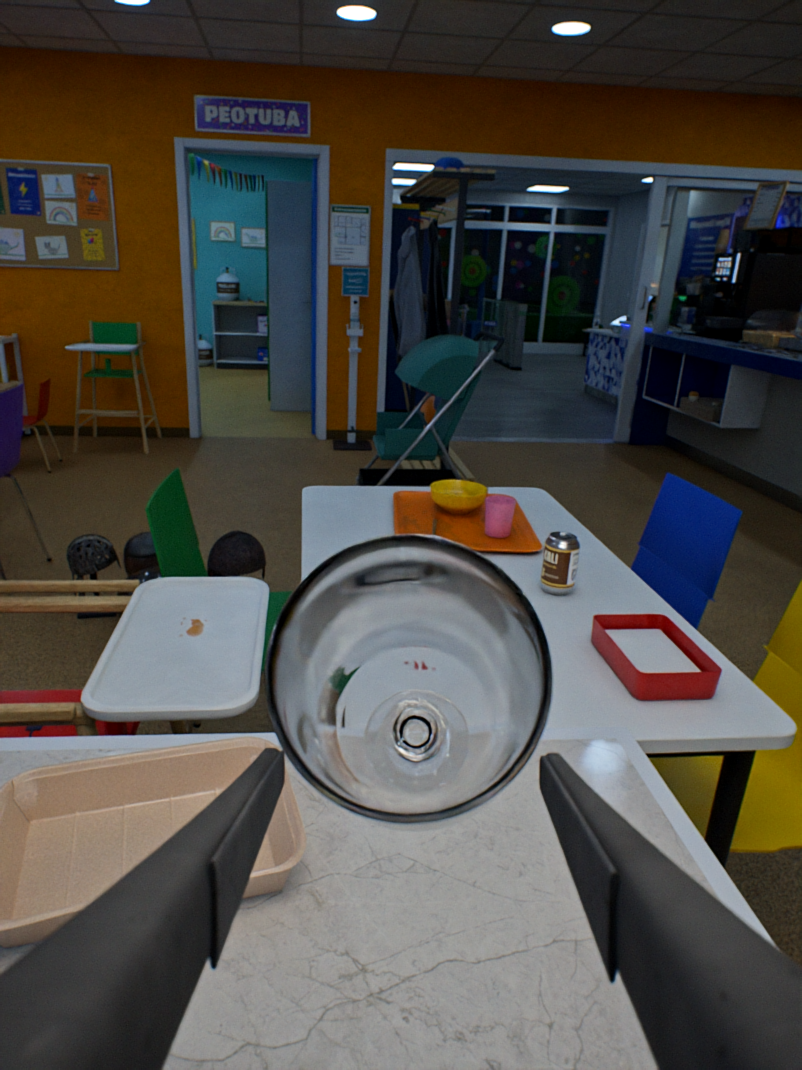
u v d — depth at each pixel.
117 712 0.957
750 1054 0.063
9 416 2.928
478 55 4.642
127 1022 0.071
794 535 4.072
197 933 0.094
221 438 5.837
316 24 4.163
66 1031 0.064
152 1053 0.077
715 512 1.794
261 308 9.915
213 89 5.015
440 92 5.149
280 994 0.500
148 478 4.691
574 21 3.934
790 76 4.852
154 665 1.090
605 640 1.162
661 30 4.050
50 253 5.263
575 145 5.348
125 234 5.279
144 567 2.762
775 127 5.432
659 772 1.374
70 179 5.112
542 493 2.061
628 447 6.047
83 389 5.628
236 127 5.096
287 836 0.597
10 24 4.367
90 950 0.076
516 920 0.564
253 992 0.501
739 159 5.486
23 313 5.400
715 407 4.967
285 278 6.615
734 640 2.852
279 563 3.428
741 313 5.289
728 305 5.482
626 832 0.108
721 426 4.840
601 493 4.730
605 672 1.138
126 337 5.335
